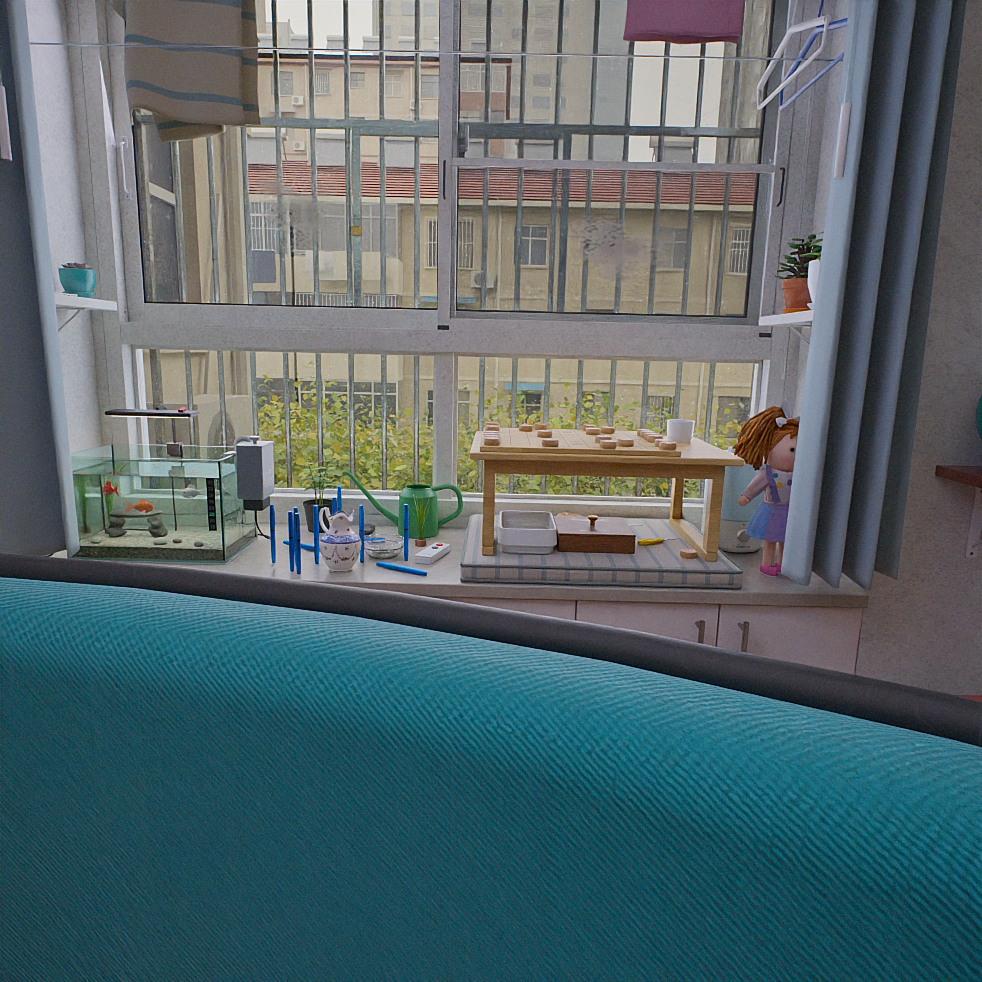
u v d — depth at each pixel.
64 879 0.142
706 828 0.094
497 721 0.108
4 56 1.295
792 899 0.090
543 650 0.126
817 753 0.094
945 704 0.107
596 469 1.533
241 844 0.128
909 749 0.094
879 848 0.085
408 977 0.120
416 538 1.879
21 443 1.387
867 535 1.360
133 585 0.160
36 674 0.134
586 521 1.731
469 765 0.108
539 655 0.120
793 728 0.098
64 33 1.765
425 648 0.122
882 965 0.086
